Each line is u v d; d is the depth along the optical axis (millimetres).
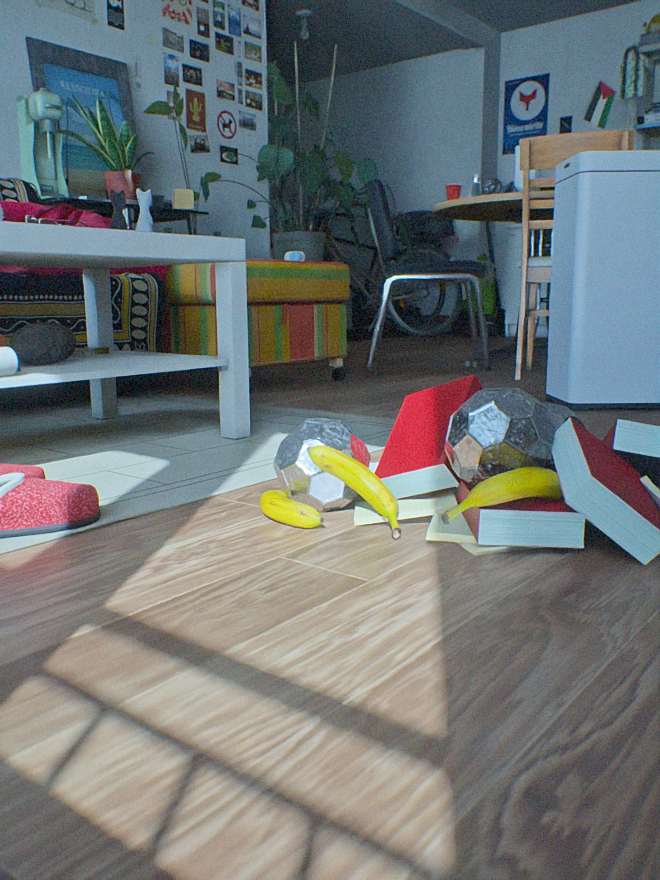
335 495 1163
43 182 3217
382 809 506
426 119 6831
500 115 6708
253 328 2639
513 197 3180
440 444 1138
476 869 452
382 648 736
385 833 483
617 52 6048
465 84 6558
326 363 3850
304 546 1039
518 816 498
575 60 6253
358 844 474
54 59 3457
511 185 3777
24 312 2192
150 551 1023
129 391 2572
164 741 585
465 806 508
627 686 661
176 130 3905
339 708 630
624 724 603
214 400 2474
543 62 6413
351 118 7313
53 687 668
